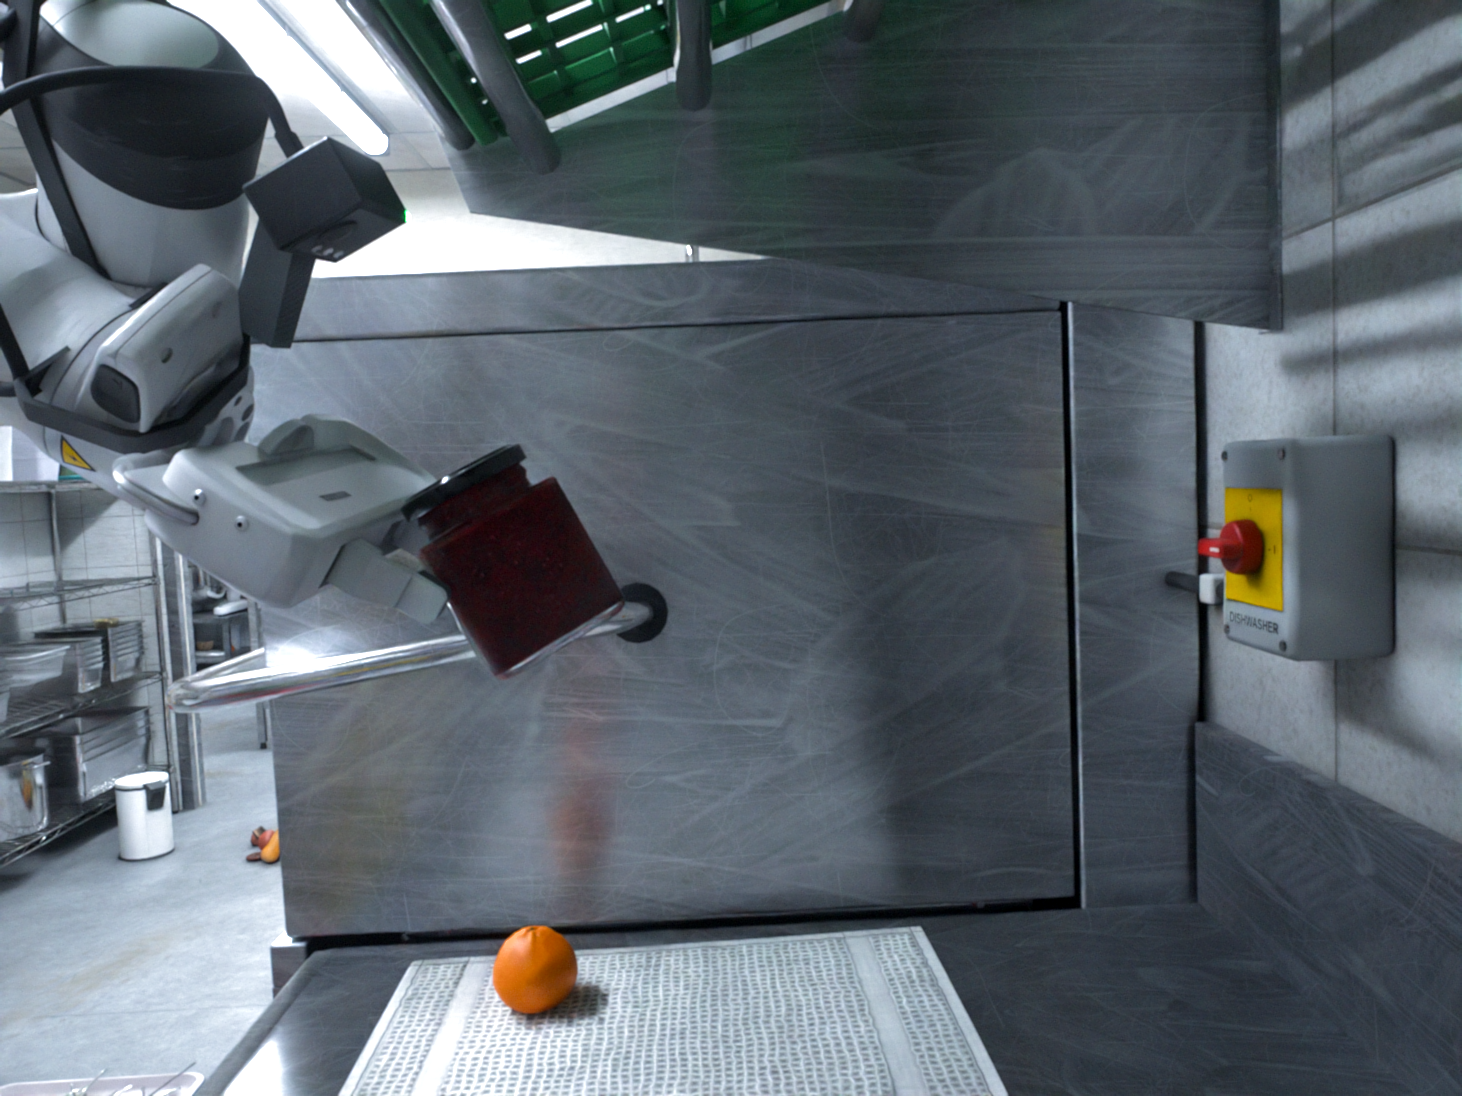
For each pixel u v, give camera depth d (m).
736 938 0.871
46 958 3.126
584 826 0.899
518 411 0.874
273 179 0.490
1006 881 0.911
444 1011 0.765
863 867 0.907
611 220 0.759
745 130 0.756
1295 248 0.741
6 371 0.500
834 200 0.761
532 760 0.895
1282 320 0.761
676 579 0.887
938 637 0.895
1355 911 0.672
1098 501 0.886
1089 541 0.888
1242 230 0.769
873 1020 0.726
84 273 0.529
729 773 0.899
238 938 3.207
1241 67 0.761
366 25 0.544
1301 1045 0.678
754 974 0.800
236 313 0.505
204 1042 2.603
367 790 0.893
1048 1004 0.743
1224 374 0.851
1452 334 0.589
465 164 0.754
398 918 0.901
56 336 0.500
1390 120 0.634
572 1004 0.767
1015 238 0.766
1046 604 0.895
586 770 0.896
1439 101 0.591
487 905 0.902
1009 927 0.869
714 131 0.756
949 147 0.760
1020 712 0.901
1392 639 0.650
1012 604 0.894
